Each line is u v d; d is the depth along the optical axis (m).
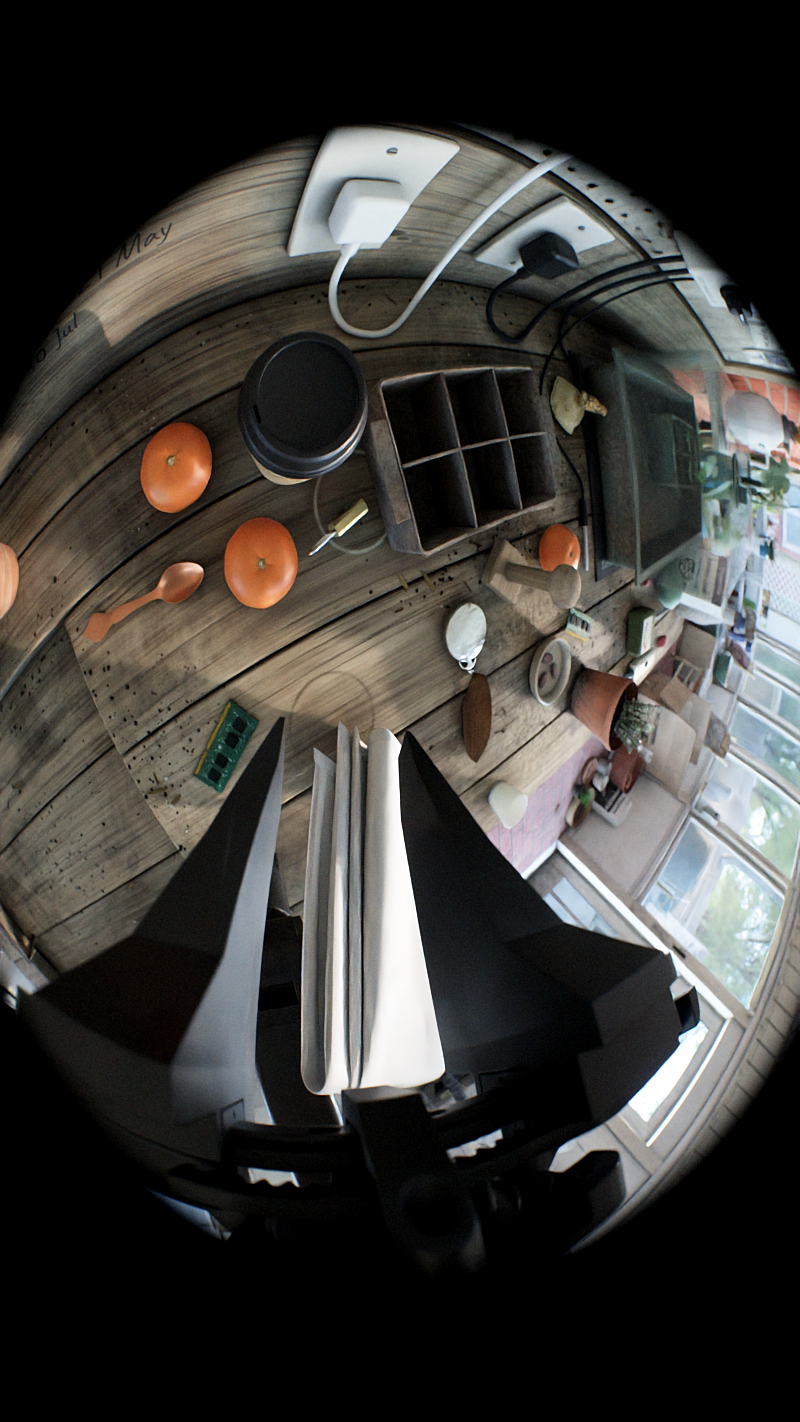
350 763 0.276
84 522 0.137
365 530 0.250
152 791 0.223
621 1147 0.709
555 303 0.199
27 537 0.104
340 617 0.268
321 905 0.188
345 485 0.231
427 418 0.219
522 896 0.060
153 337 0.110
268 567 0.194
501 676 0.369
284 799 0.289
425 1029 0.184
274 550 0.192
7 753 0.140
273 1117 0.125
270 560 0.193
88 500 0.133
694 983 1.245
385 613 0.282
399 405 0.223
